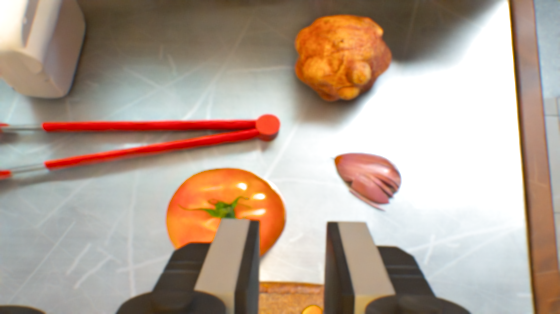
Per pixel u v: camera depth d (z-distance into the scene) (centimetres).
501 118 51.2
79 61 50.7
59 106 49.6
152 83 50.5
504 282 47.6
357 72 45.5
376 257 9.6
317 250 47.6
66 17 46.0
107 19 51.9
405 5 53.6
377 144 50.1
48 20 41.3
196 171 48.8
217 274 8.9
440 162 50.0
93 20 51.8
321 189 48.9
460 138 50.6
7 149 48.5
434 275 47.5
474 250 48.2
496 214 49.0
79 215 47.4
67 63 47.8
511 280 47.7
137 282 46.3
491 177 49.8
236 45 51.8
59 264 46.3
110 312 45.6
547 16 155.9
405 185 49.3
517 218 49.0
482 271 47.8
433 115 51.0
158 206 47.9
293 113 50.5
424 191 49.2
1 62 41.3
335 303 9.3
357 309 8.3
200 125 48.0
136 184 48.2
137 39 51.5
